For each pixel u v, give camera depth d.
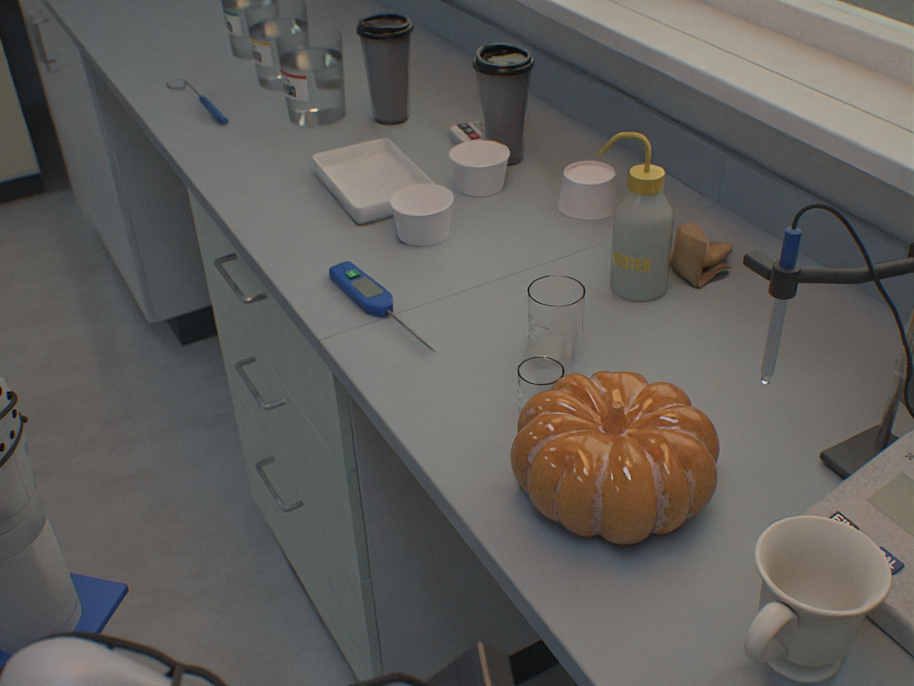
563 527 0.980
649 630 0.880
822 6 1.400
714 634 0.874
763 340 1.213
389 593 1.558
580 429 0.960
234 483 2.342
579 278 1.335
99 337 2.830
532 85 1.824
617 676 0.844
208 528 2.231
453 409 1.128
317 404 1.398
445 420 1.113
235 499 2.300
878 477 0.939
